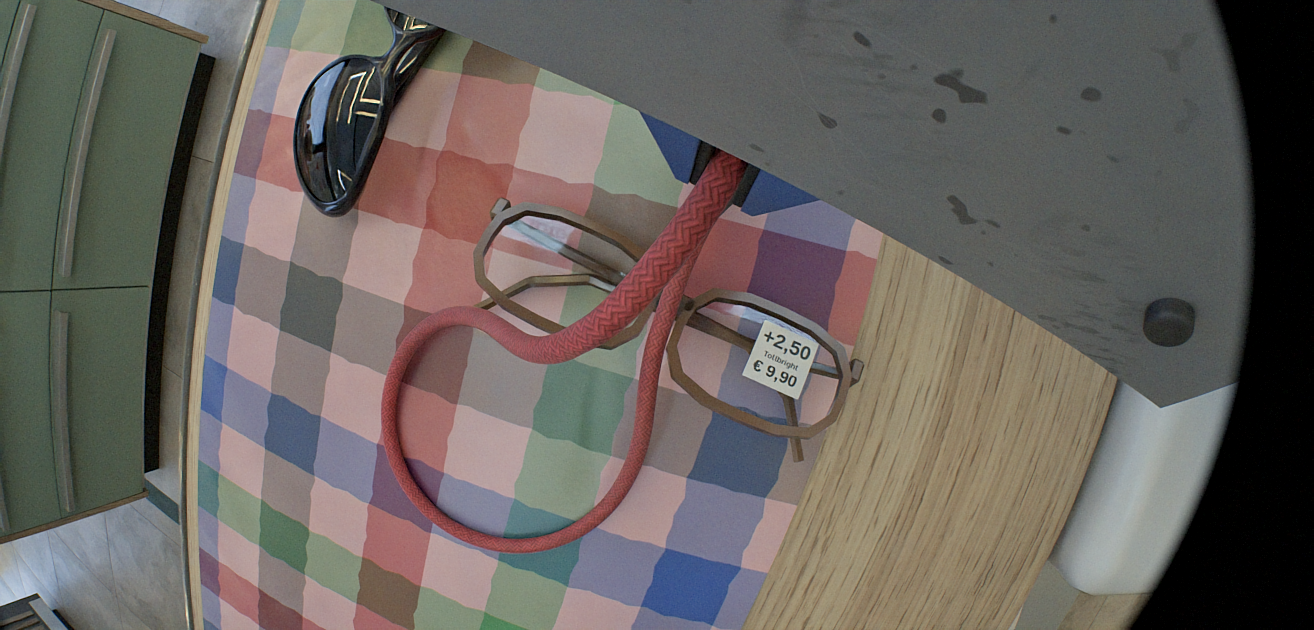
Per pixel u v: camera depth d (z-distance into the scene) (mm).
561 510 229
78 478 1138
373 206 253
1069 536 172
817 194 53
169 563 1527
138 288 1322
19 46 801
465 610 239
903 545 195
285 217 265
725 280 217
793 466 208
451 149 244
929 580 190
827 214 208
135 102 1191
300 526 261
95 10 994
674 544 218
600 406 227
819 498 205
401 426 247
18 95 856
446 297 243
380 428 250
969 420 191
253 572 271
